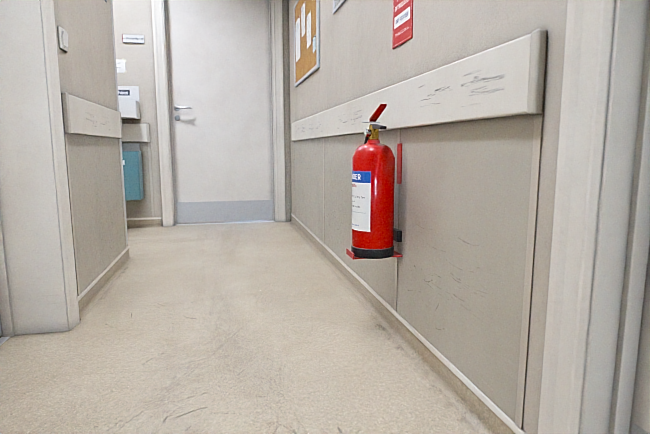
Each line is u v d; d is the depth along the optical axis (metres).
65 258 1.670
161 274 2.459
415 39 1.410
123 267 2.599
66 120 1.737
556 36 0.816
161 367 1.410
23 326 1.657
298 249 3.056
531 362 0.917
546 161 0.854
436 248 1.316
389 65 1.636
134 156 3.677
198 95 3.975
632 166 0.723
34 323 1.663
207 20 3.904
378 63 1.749
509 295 0.980
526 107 0.875
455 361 1.226
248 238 3.439
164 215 3.957
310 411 1.171
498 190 1.006
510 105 0.924
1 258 1.598
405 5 1.467
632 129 0.713
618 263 0.744
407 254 1.530
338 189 2.431
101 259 2.197
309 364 1.427
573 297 0.780
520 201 0.932
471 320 1.138
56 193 1.624
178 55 3.895
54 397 1.237
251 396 1.243
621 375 0.762
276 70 3.991
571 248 0.778
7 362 1.442
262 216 4.242
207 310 1.908
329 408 1.184
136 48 3.744
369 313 1.866
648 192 0.721
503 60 0.941
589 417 0.777
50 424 1.115
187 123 3.988
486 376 1.079
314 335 1.649
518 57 0.893
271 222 4.179
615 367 0.771
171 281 2.329
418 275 1.447
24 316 1.653
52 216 1.626
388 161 1.491
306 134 3.206
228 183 4.135
